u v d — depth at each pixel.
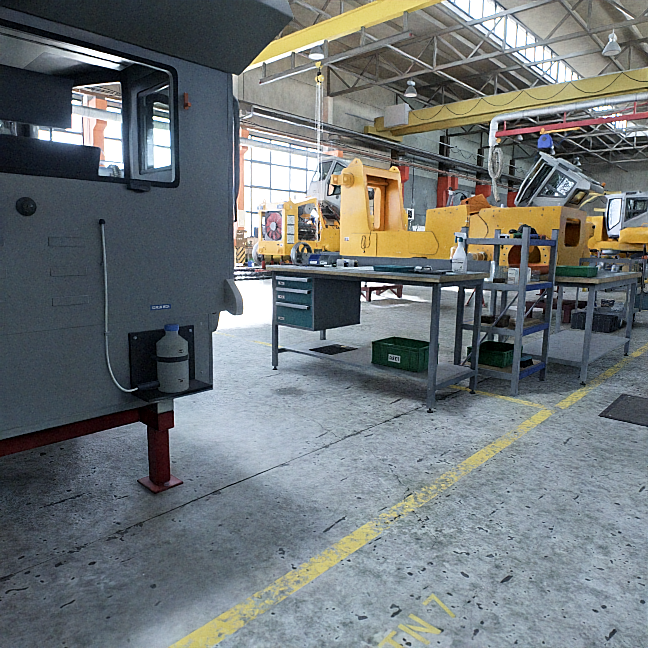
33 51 2.357
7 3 1.420
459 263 3.230
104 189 1.719
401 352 3.518
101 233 1.731
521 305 3.411
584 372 3.828
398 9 12.649
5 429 1.578
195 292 2.040
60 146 1.752
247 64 1.998
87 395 1.762
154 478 2.141
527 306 7.365
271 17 1.777
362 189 9.021
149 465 2.160
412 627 1.367
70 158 1.790
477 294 3.477
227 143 2.066
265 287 11.866
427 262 3.785
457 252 3.247
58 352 1.672
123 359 1.846
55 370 1.672
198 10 1.653
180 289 1.987
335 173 18.100
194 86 1.921
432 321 3.077
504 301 4.215
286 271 3.943
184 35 1.748
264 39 1.881
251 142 20.289
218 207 2.071
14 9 1.451
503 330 3.527
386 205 10.119
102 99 16.147
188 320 2.031
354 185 9.138
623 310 6.963
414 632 1.349
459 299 3.731
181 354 1.977
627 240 18.829
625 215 19.181
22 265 1.559
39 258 1.594
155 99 2.764
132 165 2.651
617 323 6.586
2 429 1.572
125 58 1.709
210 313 2.107
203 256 2.047
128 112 2.626
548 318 3.851
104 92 17.132
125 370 1.857
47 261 1.613
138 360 1.875
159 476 2.137
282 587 1.526
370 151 28.070
